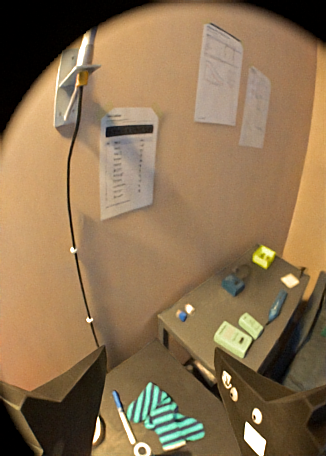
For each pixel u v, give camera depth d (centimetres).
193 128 51.3
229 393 9.8
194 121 50.4
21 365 33.8
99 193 39.4
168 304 75.9
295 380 108.9
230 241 94.1
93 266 45.3
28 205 27.1
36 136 22.9
